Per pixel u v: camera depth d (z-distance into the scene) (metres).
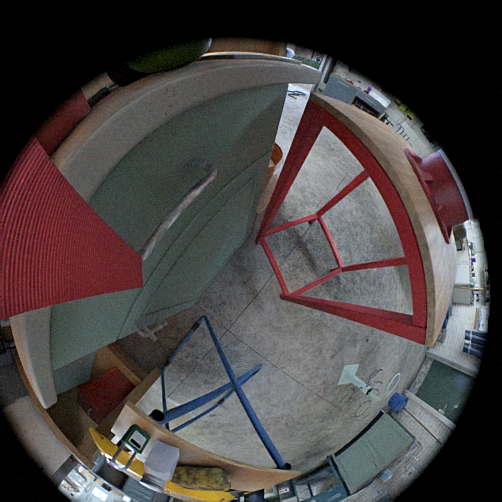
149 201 0.112
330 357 0.924
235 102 0.059
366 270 0.865
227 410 0.982
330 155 0.784
